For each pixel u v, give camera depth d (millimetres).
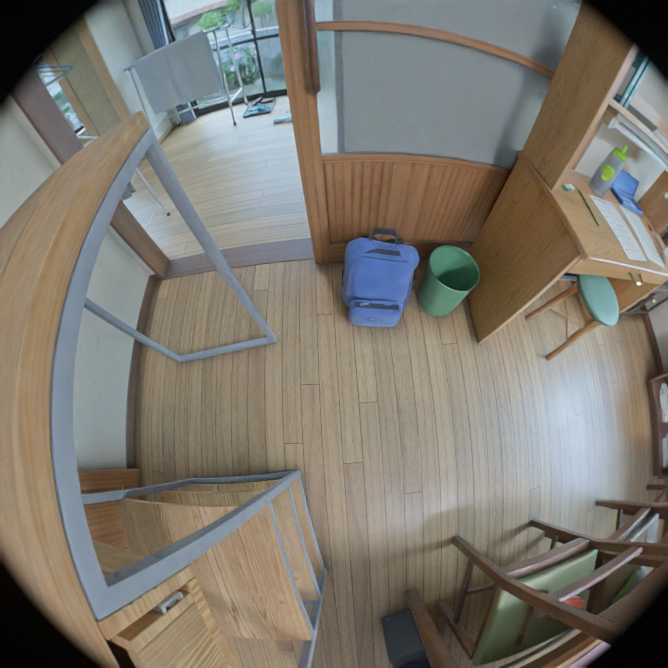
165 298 1219
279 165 1574
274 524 490
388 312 968
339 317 1157
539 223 594
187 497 664
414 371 1069
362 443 973
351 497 897
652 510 371
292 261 1266
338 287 1209
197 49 1073
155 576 127
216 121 2017
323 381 1062
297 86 463
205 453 953
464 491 882
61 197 140
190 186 1562
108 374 858
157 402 1025
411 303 1176
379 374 1068
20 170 264
